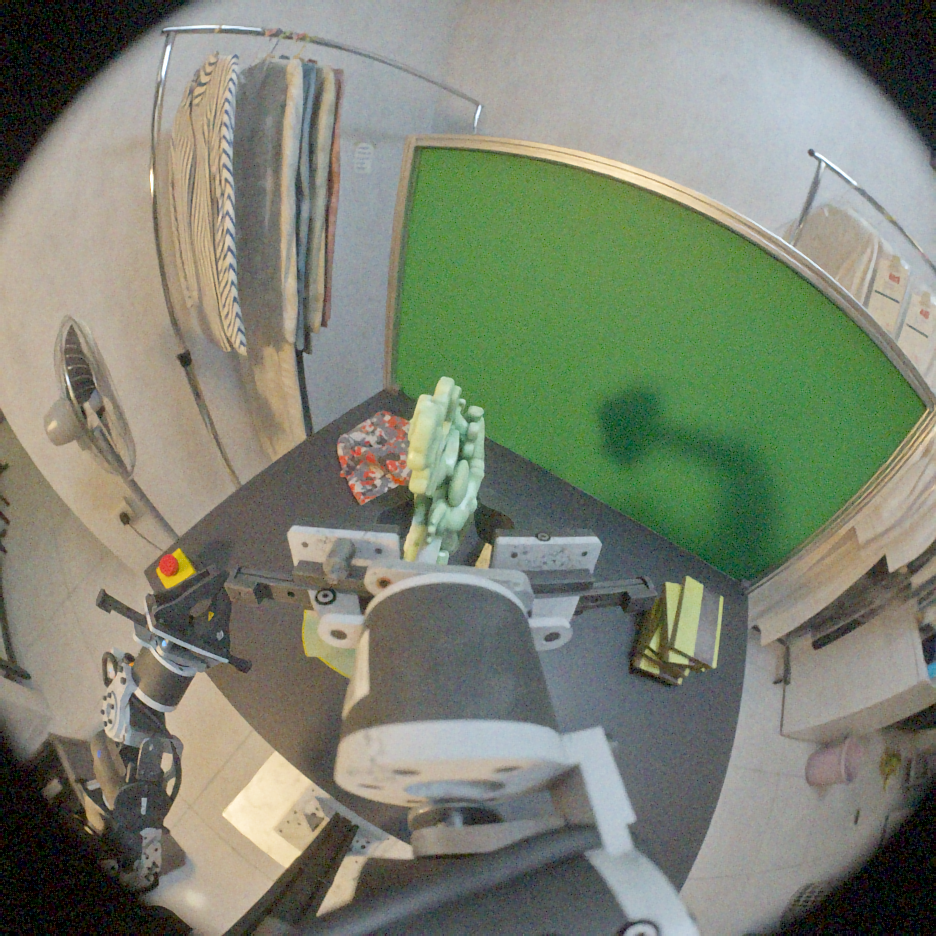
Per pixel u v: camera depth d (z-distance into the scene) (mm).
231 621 423
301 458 701
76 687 418
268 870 344
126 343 538
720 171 667
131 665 152
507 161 437
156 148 198
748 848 446
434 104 904
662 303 476
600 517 767
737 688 486
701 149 645
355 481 670
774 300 356
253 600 99
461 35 587
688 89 482
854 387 325
